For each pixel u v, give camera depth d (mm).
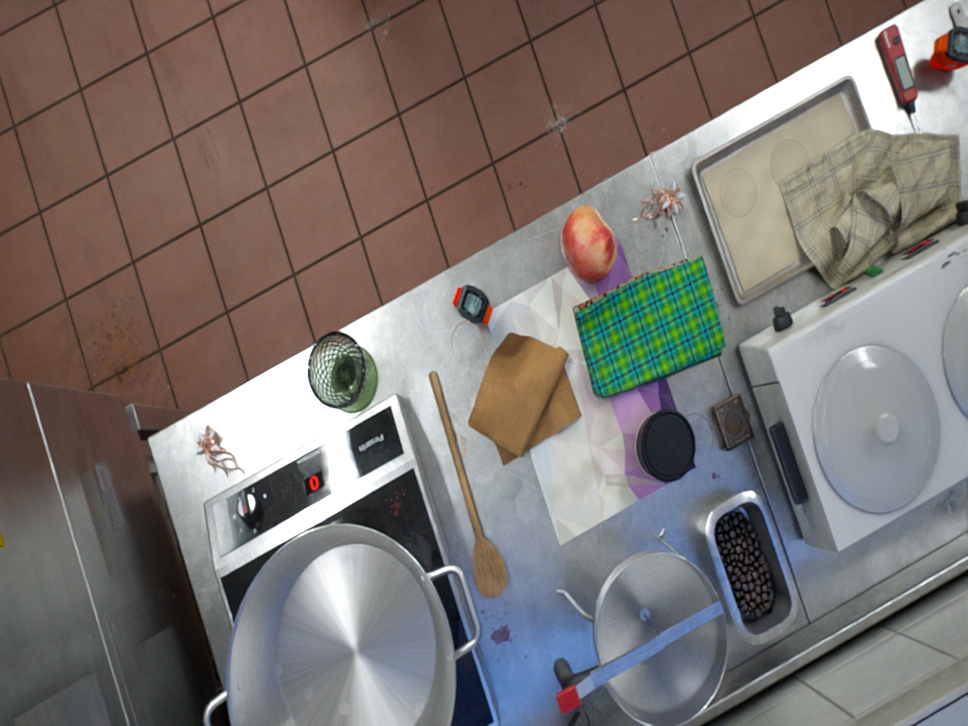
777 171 1420
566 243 1353
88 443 1313
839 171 1417
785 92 1431
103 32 2364
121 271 2326
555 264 1415
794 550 1388
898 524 1390
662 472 1338
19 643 971
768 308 1410
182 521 1393
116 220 2334
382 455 1315
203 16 2366
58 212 2336
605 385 1384
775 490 1393
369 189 2337
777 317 1333
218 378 2309
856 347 1271
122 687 1174
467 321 1411
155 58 2359
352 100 2351
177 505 1395
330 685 1276
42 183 2340
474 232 2329
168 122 2351
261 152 2344
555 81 2353
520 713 1374
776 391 1289
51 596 1070
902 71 1415
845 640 1297
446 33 2361
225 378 2309
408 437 1321
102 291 2323
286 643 1279
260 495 1330
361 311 2318
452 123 2347
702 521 1391
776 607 1360
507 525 1391
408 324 1410
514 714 1374
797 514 1367
